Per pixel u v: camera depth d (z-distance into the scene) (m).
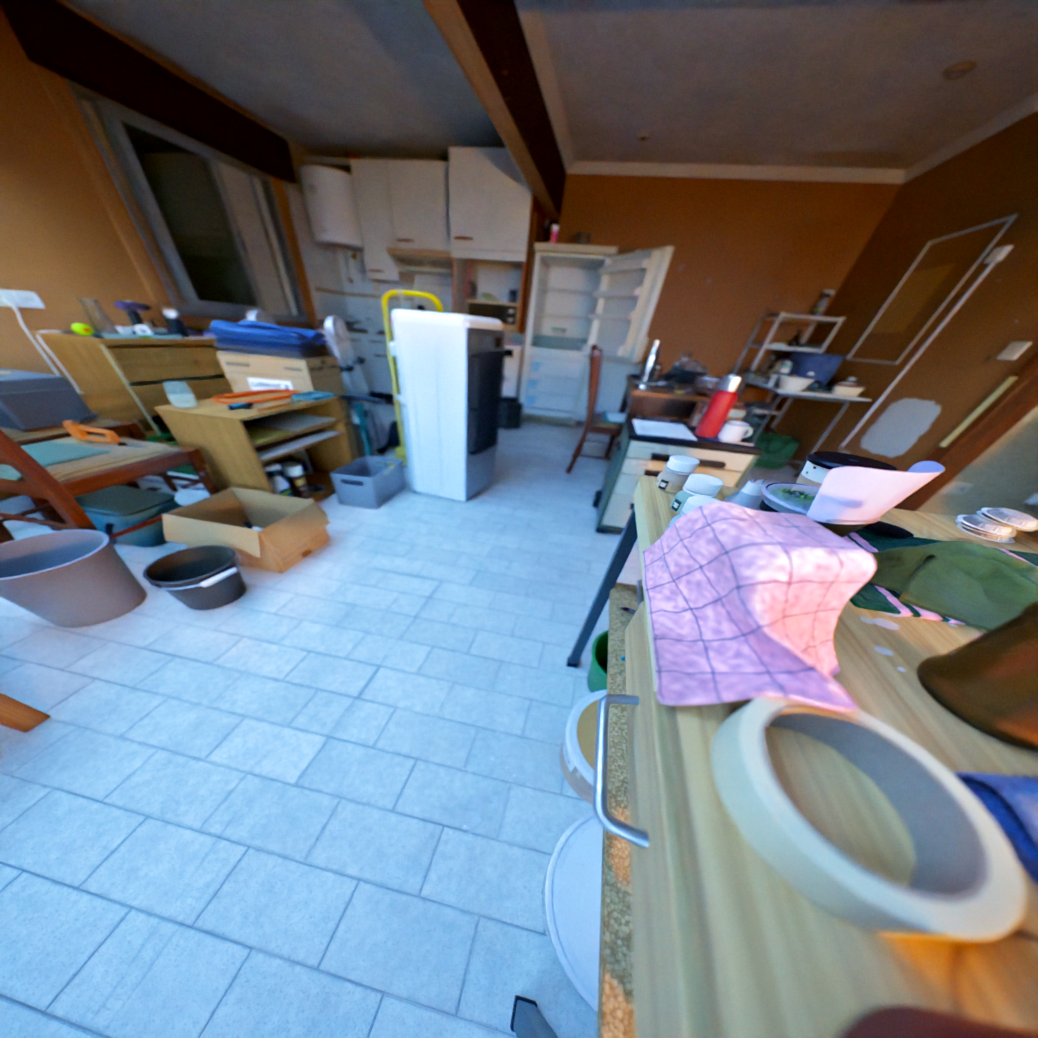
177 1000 0.459
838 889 0.129
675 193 2.713
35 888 0.535
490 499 1.877
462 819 0.650
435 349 1.342
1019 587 0.329
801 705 0.189
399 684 0.881
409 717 0.810
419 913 0.542
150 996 0.460
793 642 0.225
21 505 1.473
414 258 2.985
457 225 2.658
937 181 2.166
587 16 1.455
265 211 2.799
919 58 1.516
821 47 1.504
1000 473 1.732
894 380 2.070
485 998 0.478
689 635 0.259
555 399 3.391
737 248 2.848
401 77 1.916
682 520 0.290
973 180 1.919
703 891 0.144
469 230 2.663
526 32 1.497
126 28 1.738
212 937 0.506
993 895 0.126
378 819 0.640
